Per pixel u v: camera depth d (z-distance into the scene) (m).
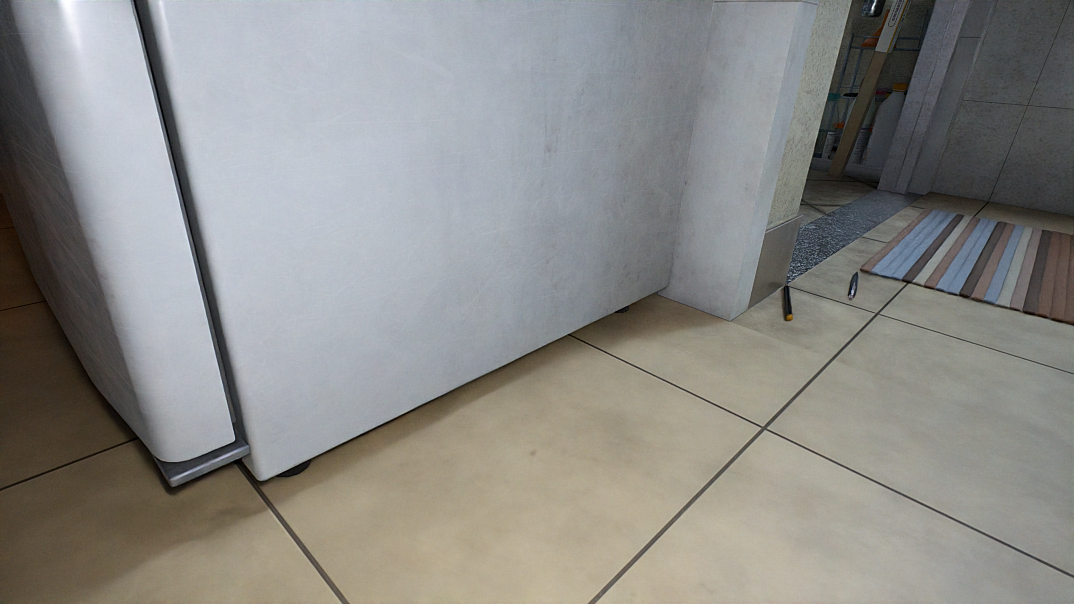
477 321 0.531
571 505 0.463
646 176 0.661
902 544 0.442
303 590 0.383
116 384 0.381
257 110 0.332
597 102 0.553
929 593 0.403
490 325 0.547
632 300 0.734
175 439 0.364
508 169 0.495
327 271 0.400
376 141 0.394
